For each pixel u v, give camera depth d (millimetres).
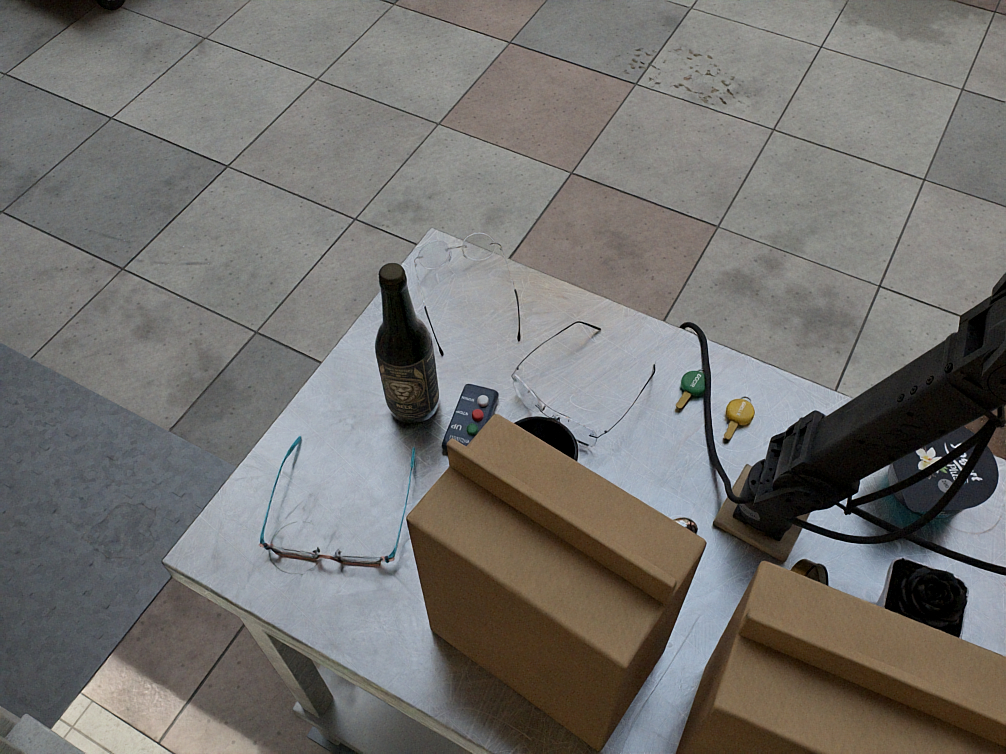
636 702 881
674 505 998
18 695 1660
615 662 655
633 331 1131
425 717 881
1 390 2034
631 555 662
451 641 901
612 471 1022
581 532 676
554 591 683
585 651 676
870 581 946
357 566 963
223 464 1926
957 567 954
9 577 1786
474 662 905
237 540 981
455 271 1189
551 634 697
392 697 889
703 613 930
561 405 1071
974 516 986
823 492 858
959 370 680
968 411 714
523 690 864
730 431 1041
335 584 952
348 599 943
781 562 959
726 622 924
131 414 1999
